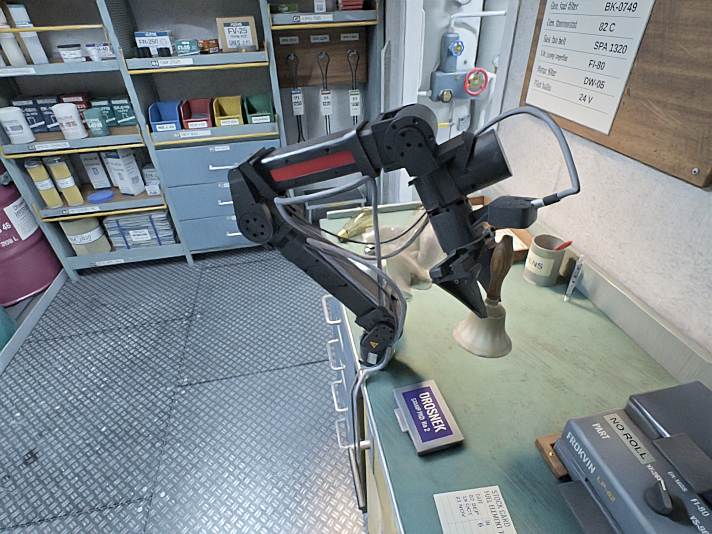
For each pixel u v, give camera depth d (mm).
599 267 807
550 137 914
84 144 2069
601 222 799
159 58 1920
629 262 745
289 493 1391
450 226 478
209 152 2205
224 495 1392
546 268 843
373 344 643
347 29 2254
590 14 731
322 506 1352
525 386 653
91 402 1736
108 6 1835
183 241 2503
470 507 502
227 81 2406
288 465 1474
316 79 2371
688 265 632
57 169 2151
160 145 2148
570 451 515
